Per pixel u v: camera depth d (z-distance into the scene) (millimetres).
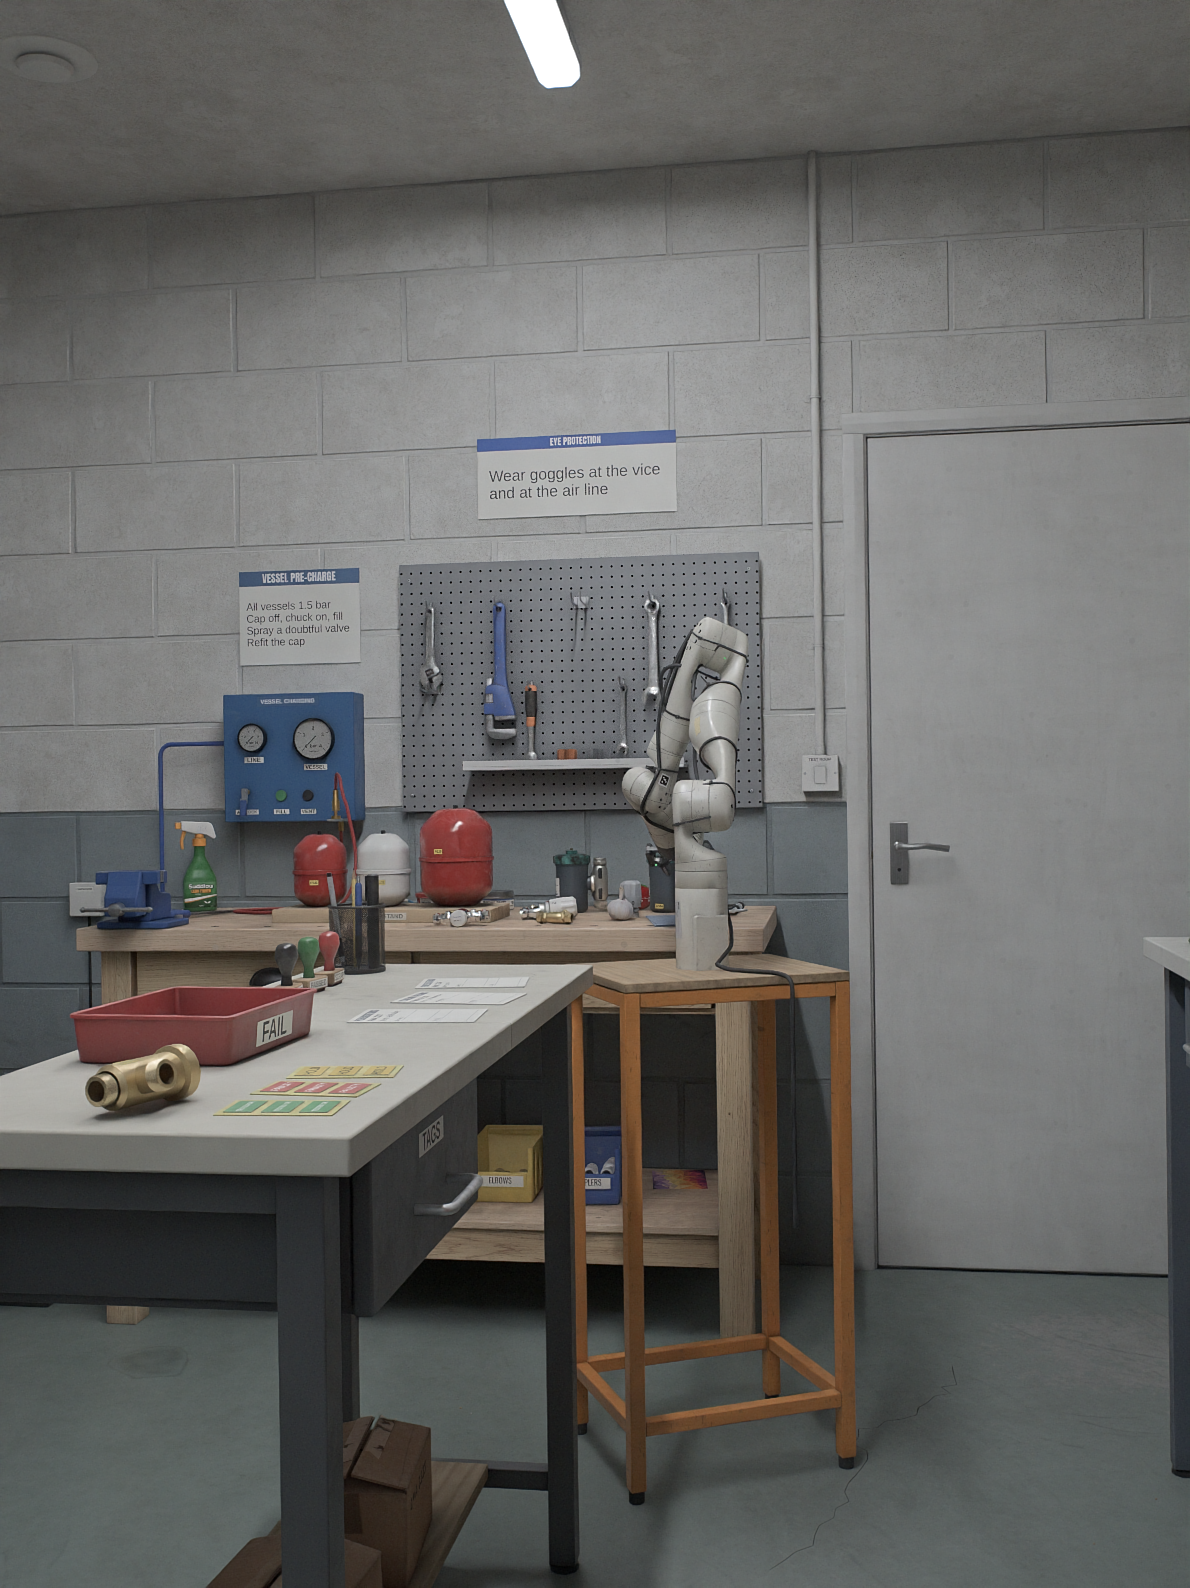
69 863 4130
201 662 4070
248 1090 1410
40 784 4140
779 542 3841
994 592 3766
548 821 3934
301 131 3650
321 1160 1216
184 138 3679
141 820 4098
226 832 4063
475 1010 1898
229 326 4052
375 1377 3151
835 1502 2570
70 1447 2832
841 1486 2628
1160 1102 3716
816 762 3795
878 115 3608
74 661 4128
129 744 4102
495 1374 3158
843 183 3812
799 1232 3845
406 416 3982
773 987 2647
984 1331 3366
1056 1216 3754
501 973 2299
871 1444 2795
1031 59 3341
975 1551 2398
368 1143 1261
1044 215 3745
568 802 3901
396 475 3987
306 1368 1246
